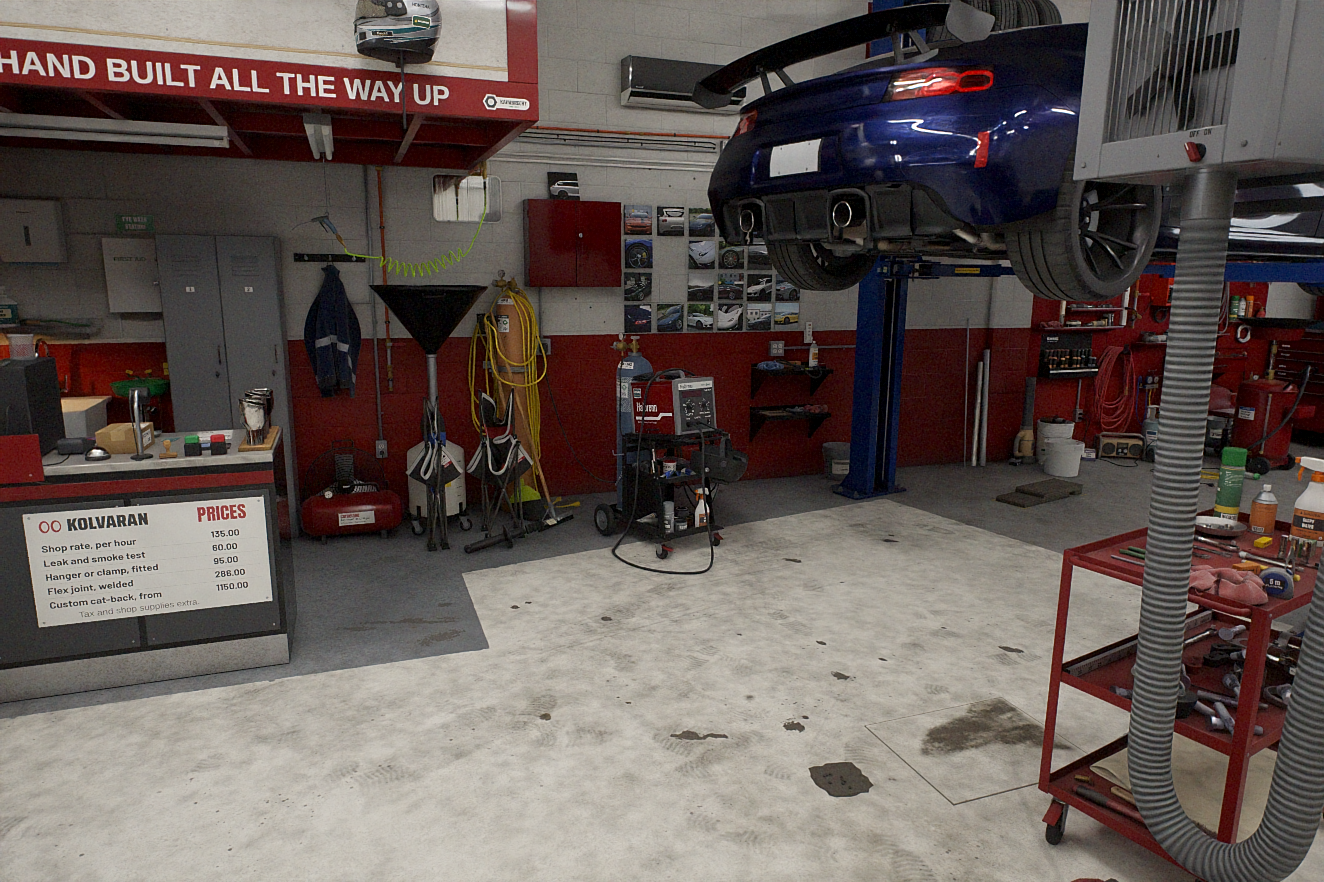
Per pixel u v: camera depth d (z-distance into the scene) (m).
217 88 3.209
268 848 2.410
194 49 3.162
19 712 3.124
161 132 3.918
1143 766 1.954
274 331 4.894
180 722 3.067
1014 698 3.305
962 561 4.866
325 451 5.541
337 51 3.334
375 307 5.482
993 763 2.860
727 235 4.182
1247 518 2.696
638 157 5.903
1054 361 7.422
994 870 2.352
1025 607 4.206
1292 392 6.935
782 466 6.787
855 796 2.677
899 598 4.305
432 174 5.451
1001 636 3.868
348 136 4.345
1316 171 1.671
